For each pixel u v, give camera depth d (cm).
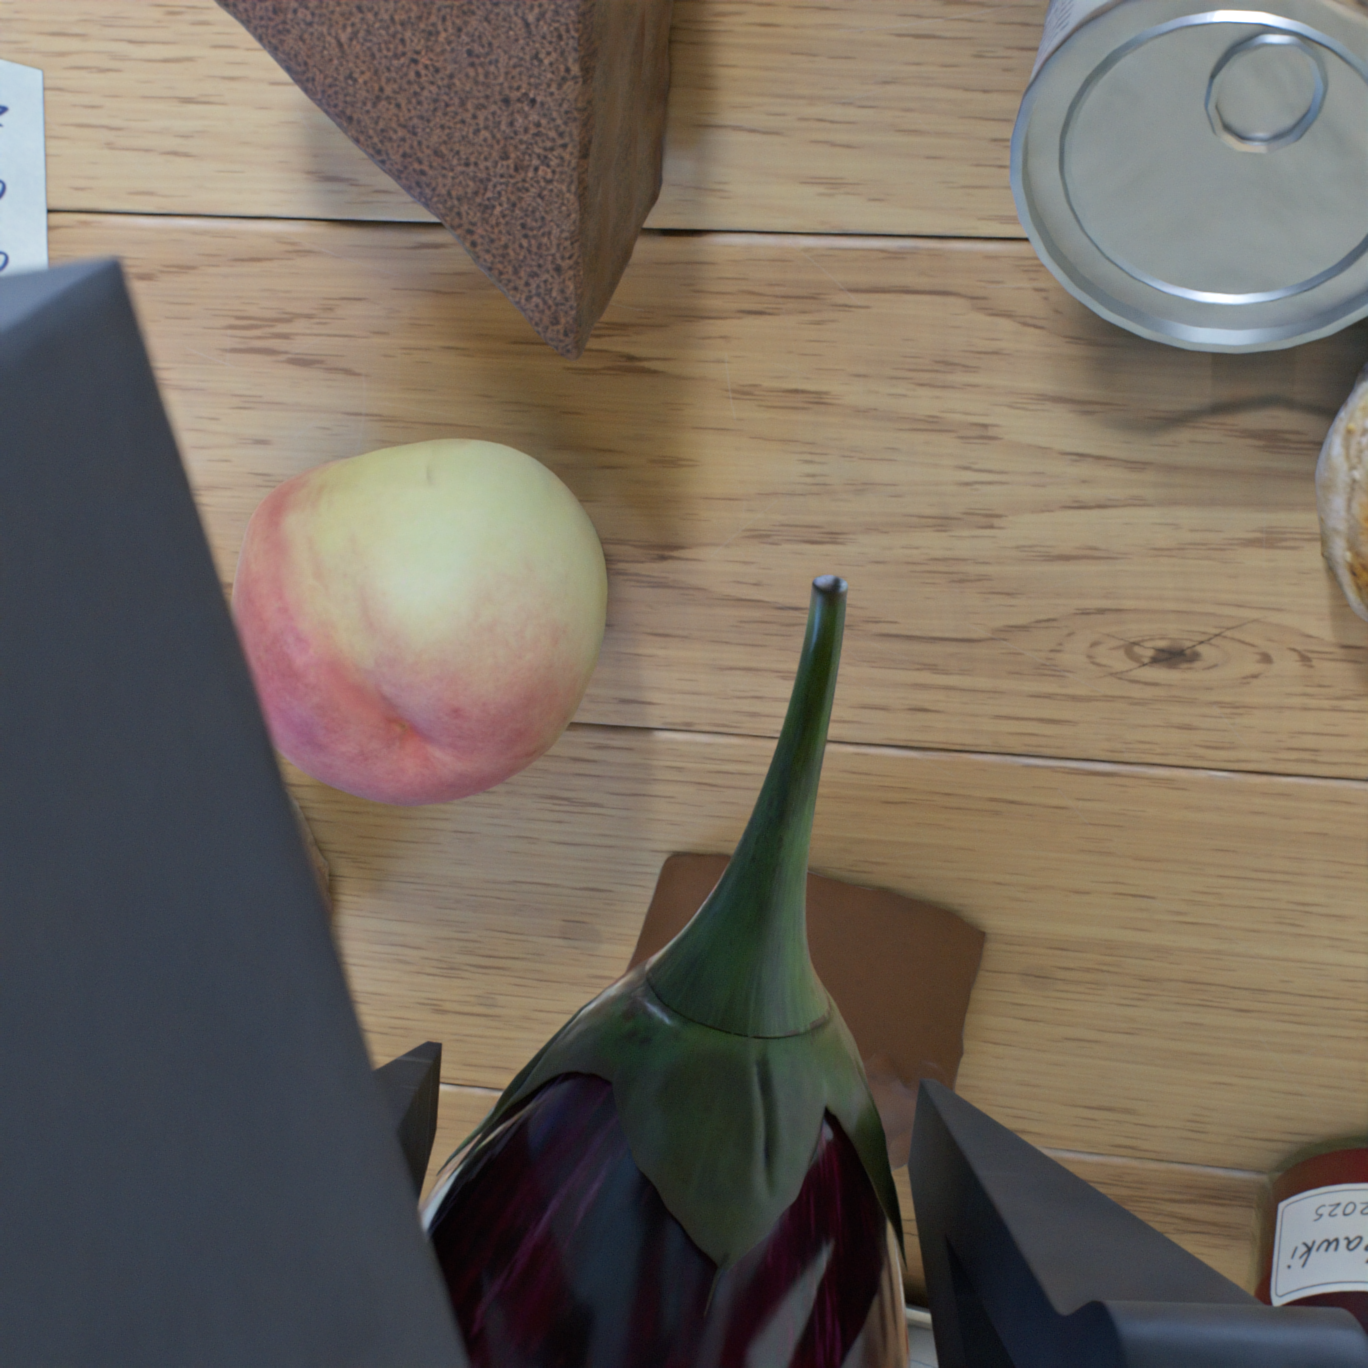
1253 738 66.0
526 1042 79.5
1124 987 72.5
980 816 69.7
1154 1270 24.4
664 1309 26.3
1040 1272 24.1
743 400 62.8
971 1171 26.4
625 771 71.4
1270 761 66.3
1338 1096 73.4
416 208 61.4
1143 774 67.5
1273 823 67.6
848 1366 27.1
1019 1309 24.5
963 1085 76.5
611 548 66.6
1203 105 50.6
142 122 61.5
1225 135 50.7
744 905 27.2
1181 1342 21.7
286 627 61.1
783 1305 26.6
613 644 68.6
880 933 70.8
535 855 74.3
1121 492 62.1
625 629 68.2
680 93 58.0
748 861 27.2
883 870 71.7
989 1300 25.5
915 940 70.9
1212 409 60.1
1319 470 57.3
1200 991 72.0
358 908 77.3
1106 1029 73.7
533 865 74.6
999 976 73.3
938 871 71.3
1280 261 52.4
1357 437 56.0
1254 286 52.9
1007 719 67.3
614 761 71.3
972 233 58.6
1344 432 56.2
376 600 60.5
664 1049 27.0
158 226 63.3
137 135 61.8
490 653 60.7
